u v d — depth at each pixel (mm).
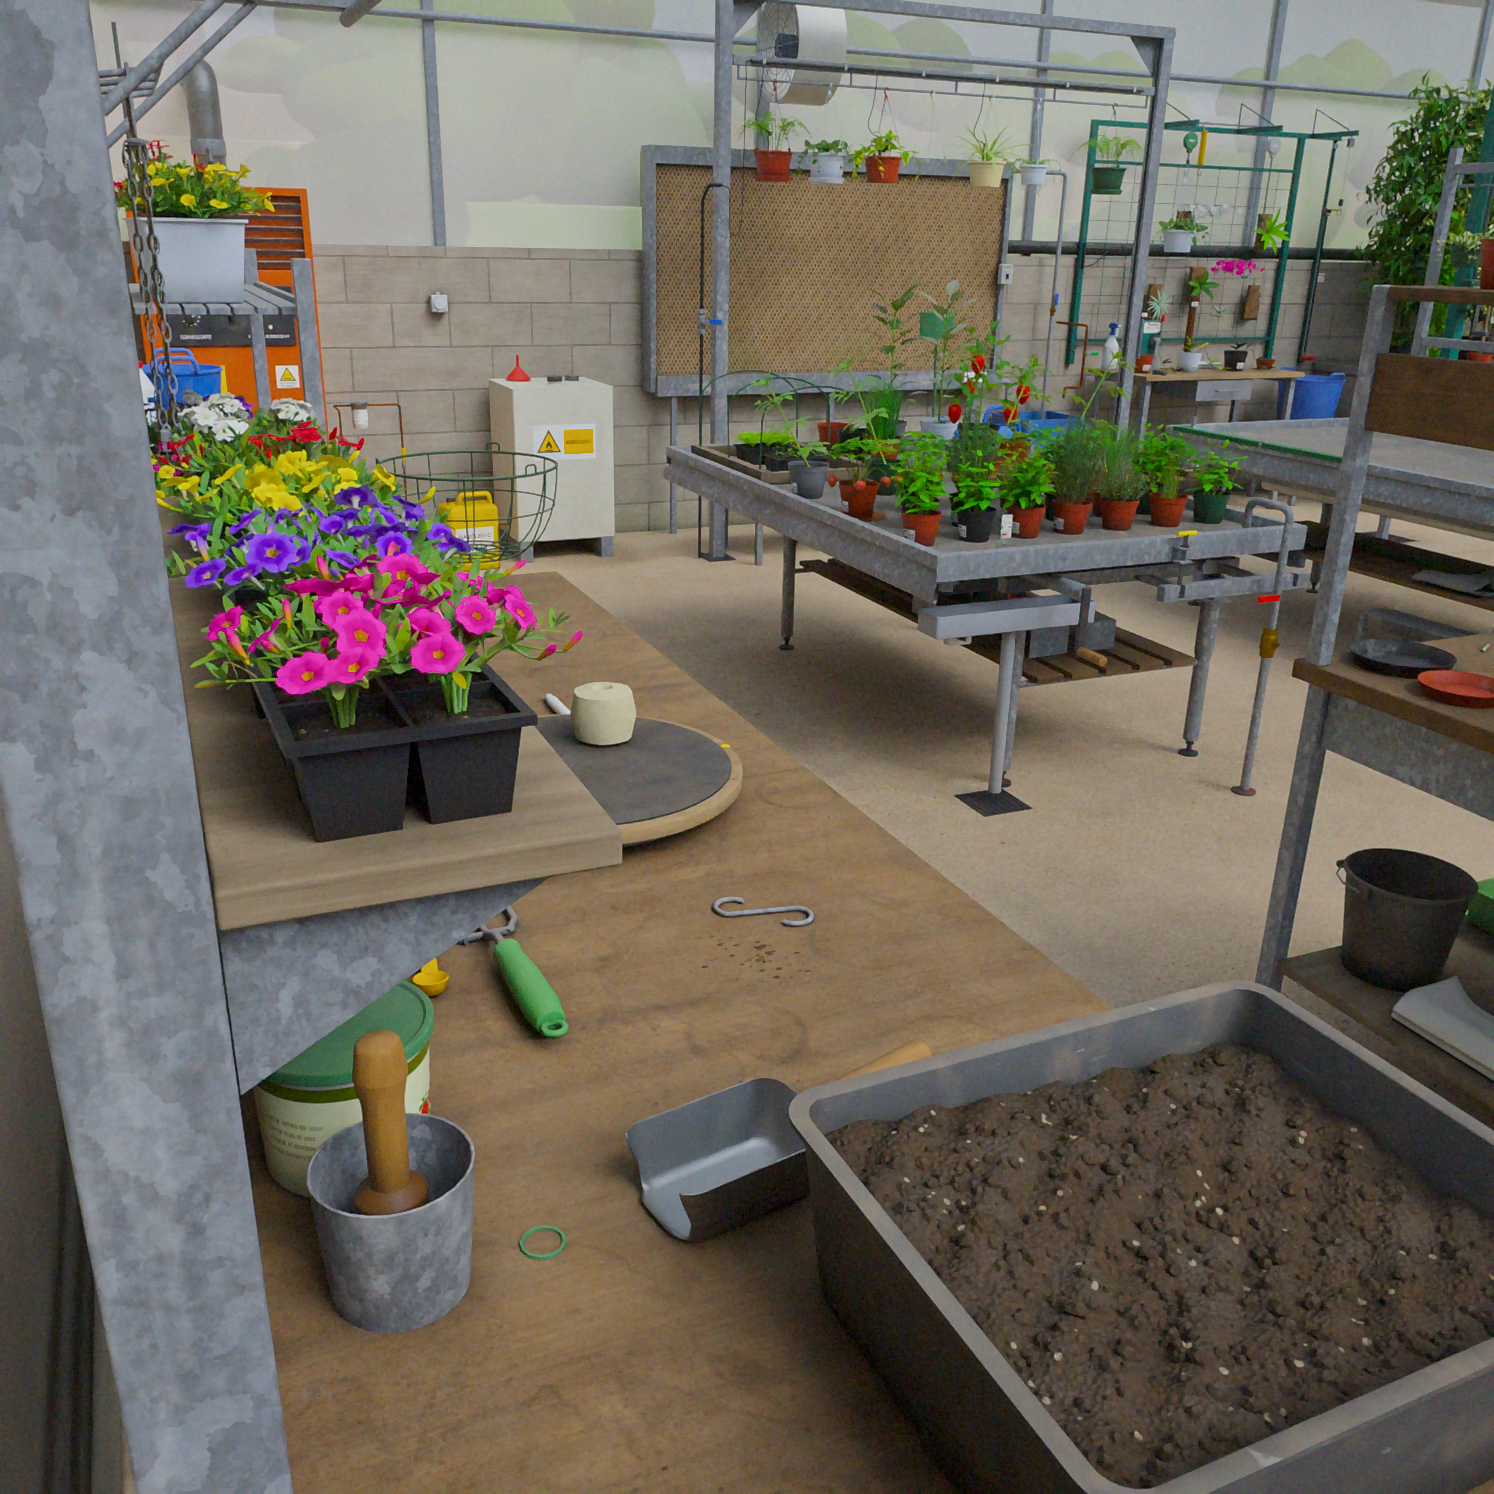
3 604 253
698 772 1513
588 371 6710
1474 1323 703
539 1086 1026
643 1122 909
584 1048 1075
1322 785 3941
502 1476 704
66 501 251
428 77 6044
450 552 897
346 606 713
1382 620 5229
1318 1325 699
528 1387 759
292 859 682
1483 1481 704
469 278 6334
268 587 857
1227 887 3300
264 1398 337
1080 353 7833
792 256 6829
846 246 6929
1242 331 8248
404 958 721
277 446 1297
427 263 6237
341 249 6071
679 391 6790
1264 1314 710
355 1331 795
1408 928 2360
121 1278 310
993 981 1186
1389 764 2235
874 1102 821
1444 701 2133
